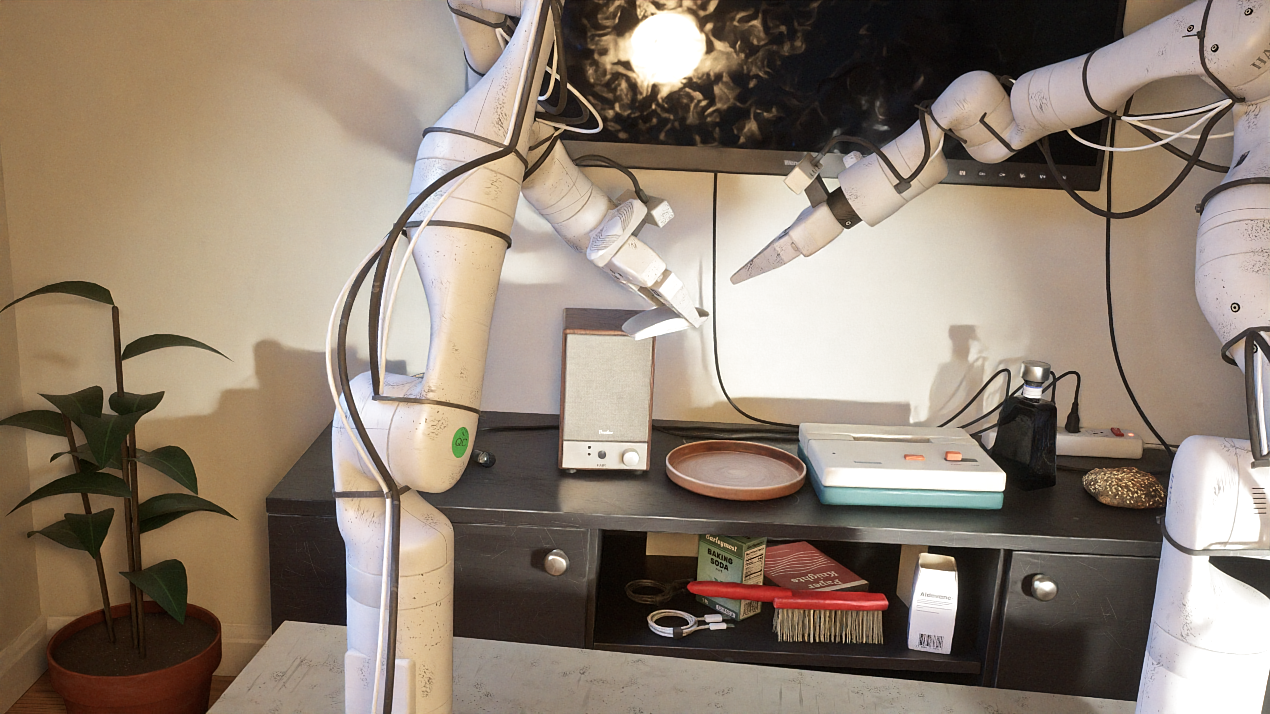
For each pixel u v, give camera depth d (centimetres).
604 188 191.8
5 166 192.2
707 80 177.7
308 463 170.0
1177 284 194.5
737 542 171.3
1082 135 179.0
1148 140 188.8
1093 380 198.7
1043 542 157.2
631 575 186.8
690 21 175.6
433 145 100.5
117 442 159.0
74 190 193.0
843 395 199.9
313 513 157.6
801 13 175.2
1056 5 174.4
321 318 197.8
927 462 165.3
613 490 165.5
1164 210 191.5
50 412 177.0
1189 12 110.1
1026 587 159.1
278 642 123.5
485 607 160.9
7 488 198.5
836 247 193.7
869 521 159.0
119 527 207.6
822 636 168.8
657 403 200.7
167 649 179.3
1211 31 106.9
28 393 201.7
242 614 211.4
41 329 198.9
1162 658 98.0
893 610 179.4
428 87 188.2
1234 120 112.0
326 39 186.5
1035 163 180.2
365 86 188.3
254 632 211.3
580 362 166.2
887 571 192.7
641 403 168.2
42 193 193.2
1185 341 196.8
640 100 178.6
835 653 165.8
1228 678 95.0
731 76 177.5
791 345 197.9
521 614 161.0
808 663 165.7
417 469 97.2
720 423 196.9
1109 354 197.5
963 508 165.2
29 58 187.9
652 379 168.3
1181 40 109.6
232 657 212.0
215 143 190.8
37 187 192.9
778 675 121.9
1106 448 188.4
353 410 94.2
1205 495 92.4
